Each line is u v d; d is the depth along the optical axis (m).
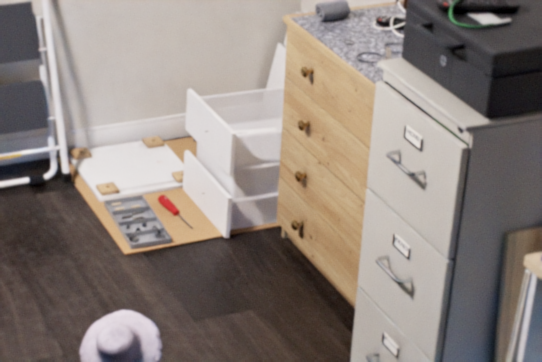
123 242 4.299
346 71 3.688
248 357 3.788
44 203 4.514
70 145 4.813
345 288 3.971
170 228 4.387
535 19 3.004
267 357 3.791
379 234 3.321
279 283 4.130
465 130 2.876
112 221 4.413
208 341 3.850
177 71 4.854
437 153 2.997
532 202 3.059
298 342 3.859
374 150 3.263
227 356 3.788
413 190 3.126
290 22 3.950
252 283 4.125
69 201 4.532
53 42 4.487
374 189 3.301
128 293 4.052
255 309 4.001
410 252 3.192
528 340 3.052
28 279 4.099
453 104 2.969
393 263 3.282
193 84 4.907
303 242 4.182
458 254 3.045
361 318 3.499
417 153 3.077
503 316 3.152
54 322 3.903
